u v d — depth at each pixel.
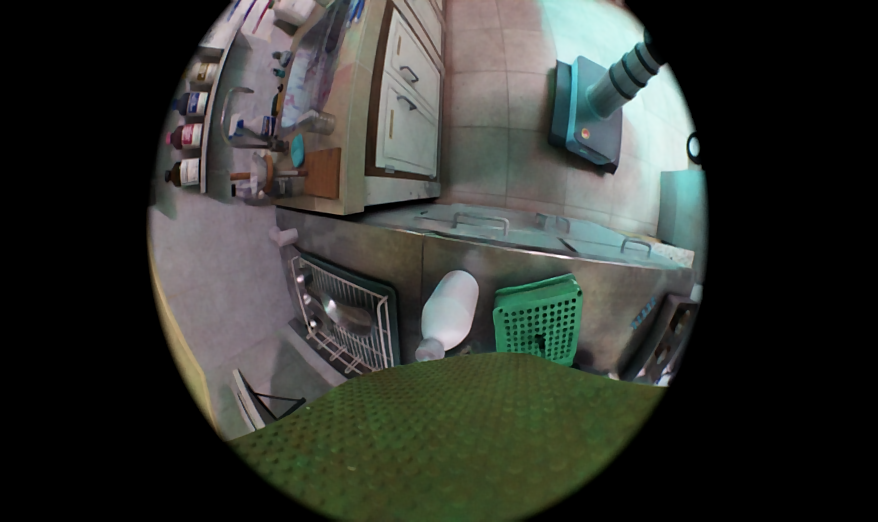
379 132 0.519
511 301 0.230
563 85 0.631
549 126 0.819
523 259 0.260
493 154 1.007
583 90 0.518
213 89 0.157
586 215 0.816
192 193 0.221
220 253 0.362
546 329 0.210
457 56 0.947
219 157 0.316
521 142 0.922
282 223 0.587
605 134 0.518
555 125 0.714
